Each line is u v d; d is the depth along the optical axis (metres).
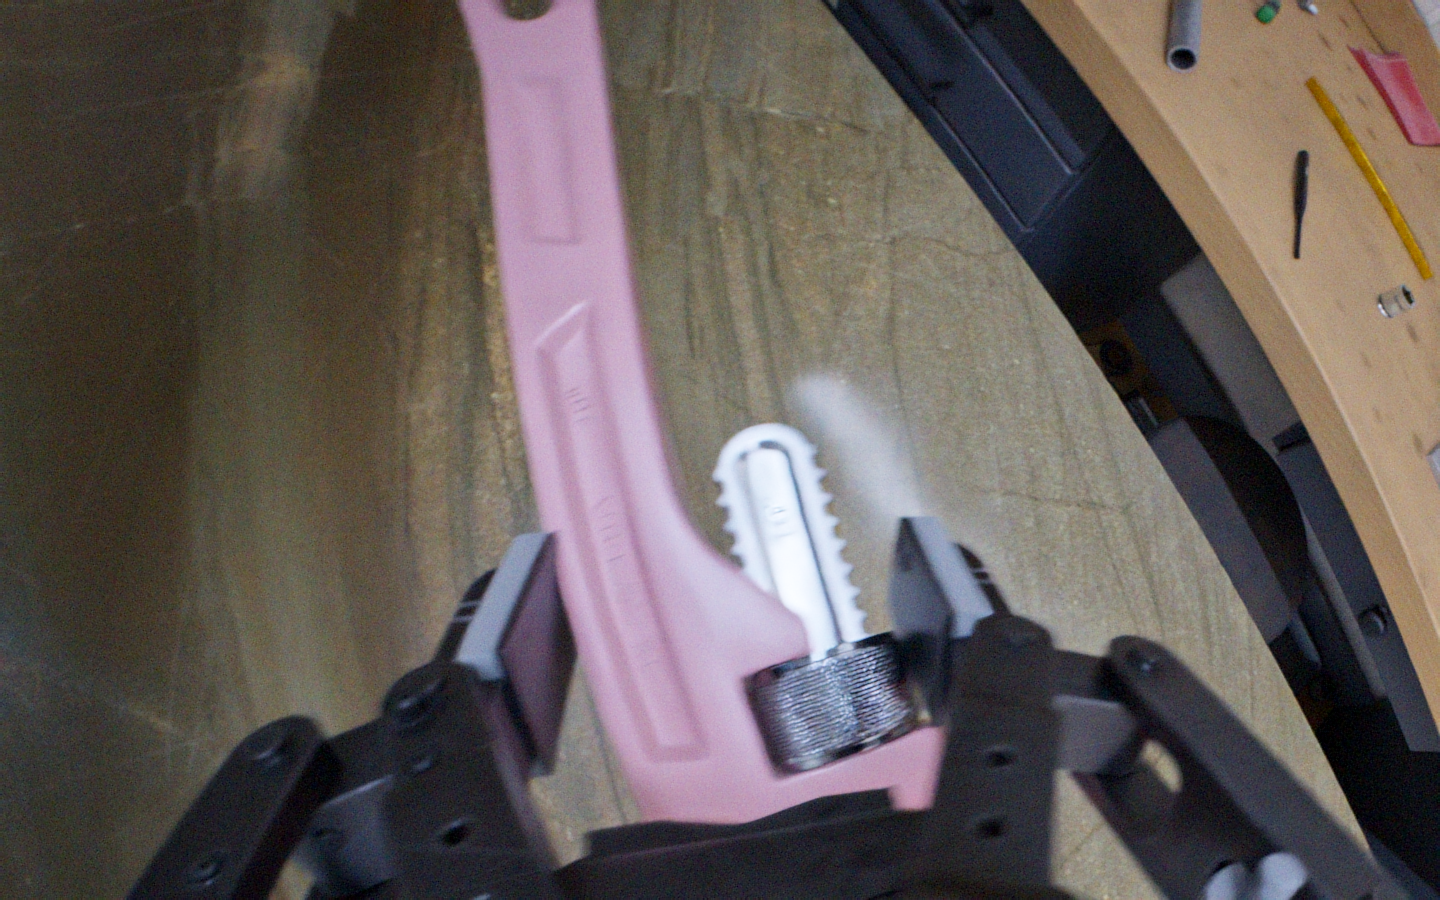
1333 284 0.441
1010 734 0.063
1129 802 0.097
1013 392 0.401
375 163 0.148
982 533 0.399
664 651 0.088
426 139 0.160
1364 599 0.628
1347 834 0.076
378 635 0.204
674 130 0.241
